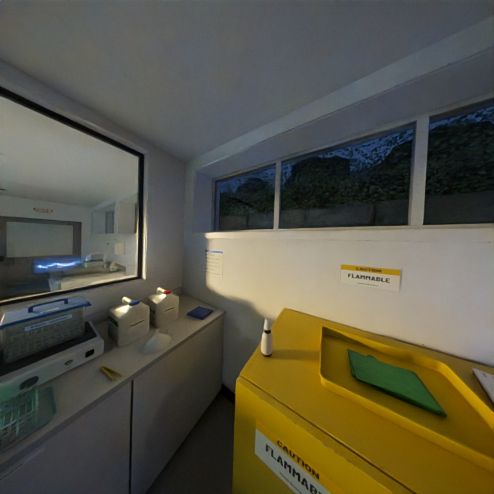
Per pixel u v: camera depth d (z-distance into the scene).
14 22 0.442
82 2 0.401
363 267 0.565
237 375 0.914
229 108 0.717
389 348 0.440
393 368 0.379
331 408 0.295
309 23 0.431
